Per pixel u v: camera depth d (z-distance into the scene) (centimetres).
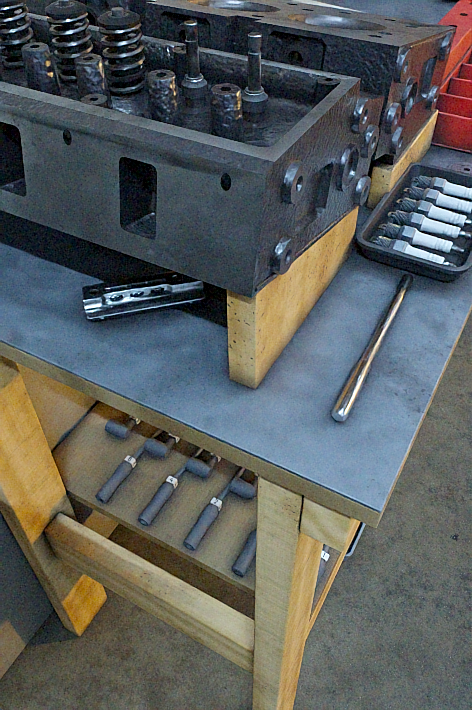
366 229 54.7
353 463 39.8
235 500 94.6
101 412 107.1
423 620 120.8
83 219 40.9
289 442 41.0
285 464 39.7
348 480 38.9
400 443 40.8
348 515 39.4
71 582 107.8
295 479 39.8
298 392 44.0
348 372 45.4
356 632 119.3
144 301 49.1
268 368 45.2
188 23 40.3
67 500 96.9
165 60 46.8
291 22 52.4
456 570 127.9
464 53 78.4
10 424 78.0
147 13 55.0
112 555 90.5
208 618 84.0
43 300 51.4
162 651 117.2
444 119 67.3
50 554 98.0
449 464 146.3
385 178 57.8
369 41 47.3
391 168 57.4
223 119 38.3
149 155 35.9
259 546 53.6
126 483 96.9
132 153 36.5
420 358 46.3
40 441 85.0
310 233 43.0
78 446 102.0
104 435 103.6
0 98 39.9
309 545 56.6
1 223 59.5
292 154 35.2
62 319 49.7
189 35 40.6
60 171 39.9
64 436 104.1
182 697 111.6
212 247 36.9
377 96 46.9
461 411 157.6
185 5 55.4
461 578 126.7
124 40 42.9
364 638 118.5
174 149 35.0
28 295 51.9
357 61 48.4
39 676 114.3
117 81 44.7
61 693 112.2
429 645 117.5
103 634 119.5
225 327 48.9
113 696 111.8
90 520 122.9
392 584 125.9
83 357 46.7
